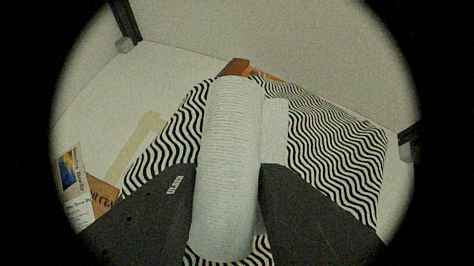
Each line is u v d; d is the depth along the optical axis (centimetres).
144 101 33.9
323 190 19.4
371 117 35.3
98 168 26.7
